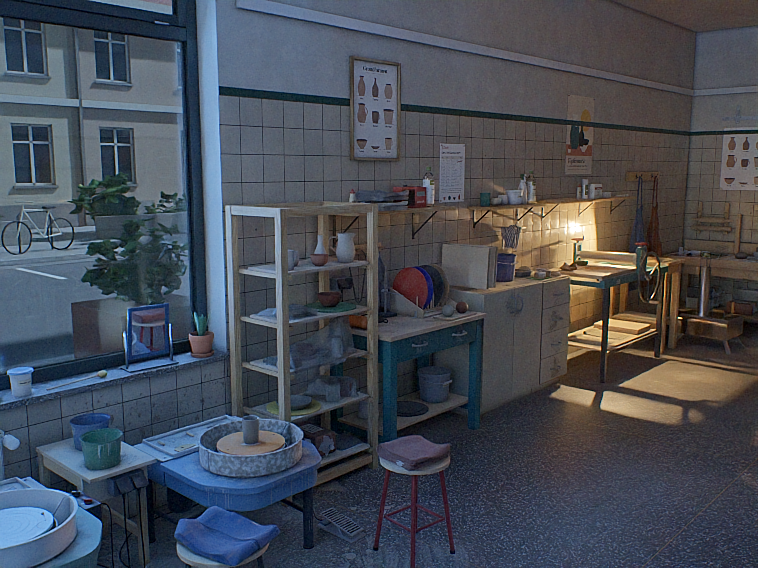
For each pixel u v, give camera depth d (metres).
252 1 3.918
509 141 5.903
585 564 3.310
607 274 6.012
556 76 6.329
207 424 3.731
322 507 3.865
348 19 4.442
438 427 5.056
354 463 4.222
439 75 5.169
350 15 4.484
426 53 5.042
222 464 3.091
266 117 4.099
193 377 3.925
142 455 3.212
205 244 4.089
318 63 4.336
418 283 4.805
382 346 4.310
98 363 3.701
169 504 3.467
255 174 4.084
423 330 4.435
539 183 6.310
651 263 6.982
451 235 5.469
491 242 5.867
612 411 5.390
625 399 5.669
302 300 4.442
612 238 7.463
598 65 6.861
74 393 3.416
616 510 3.832
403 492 4.044
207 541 2.557
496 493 4.032
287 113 4.205
